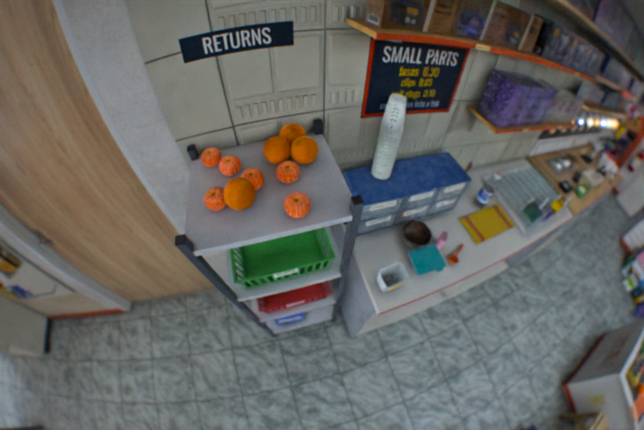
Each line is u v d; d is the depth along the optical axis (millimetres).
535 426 877
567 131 1340
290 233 588
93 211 842
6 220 574
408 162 1019
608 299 1493
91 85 449
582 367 1100
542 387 1153
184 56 507
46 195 666
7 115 370
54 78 412
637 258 1457
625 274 1602
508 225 1068
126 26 389
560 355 1280
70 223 828
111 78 466
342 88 736
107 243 1021
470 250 989
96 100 486
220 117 685
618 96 963
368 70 702
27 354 961
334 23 563
